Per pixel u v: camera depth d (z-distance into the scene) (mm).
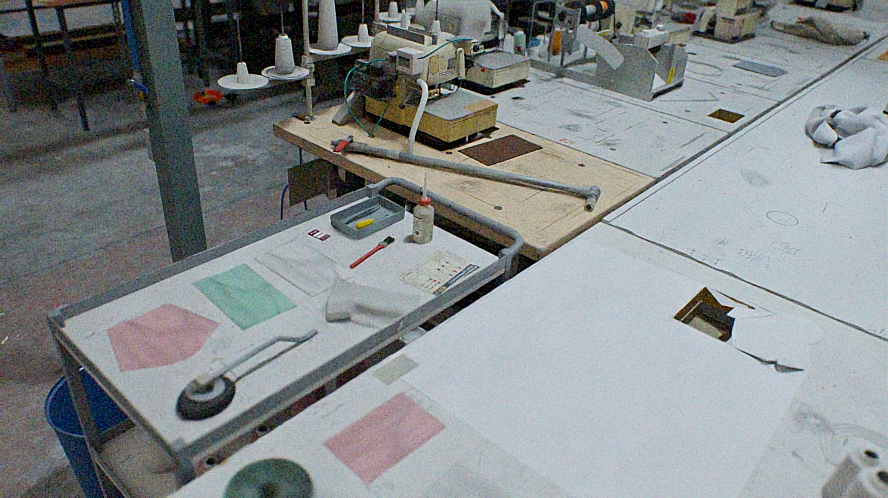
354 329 1254
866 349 1330
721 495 1002
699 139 2237
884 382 1247
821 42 3602
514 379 1196
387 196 2150
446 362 1225
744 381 1226
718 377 1231
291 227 1562
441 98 2118
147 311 1263
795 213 1832
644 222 1736
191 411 1028
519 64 2535
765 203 1875
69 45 3710
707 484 1019
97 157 3672
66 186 3364
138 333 1206
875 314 1437
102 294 1262
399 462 1025
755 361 1277
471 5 2444
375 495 970
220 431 1001
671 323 1366
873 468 855
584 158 2041
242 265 1413
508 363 1232
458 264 1462
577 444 1074
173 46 1678
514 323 1336
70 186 3367
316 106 4542
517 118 2305
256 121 4250
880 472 845
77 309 1235
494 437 1077
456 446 1058
